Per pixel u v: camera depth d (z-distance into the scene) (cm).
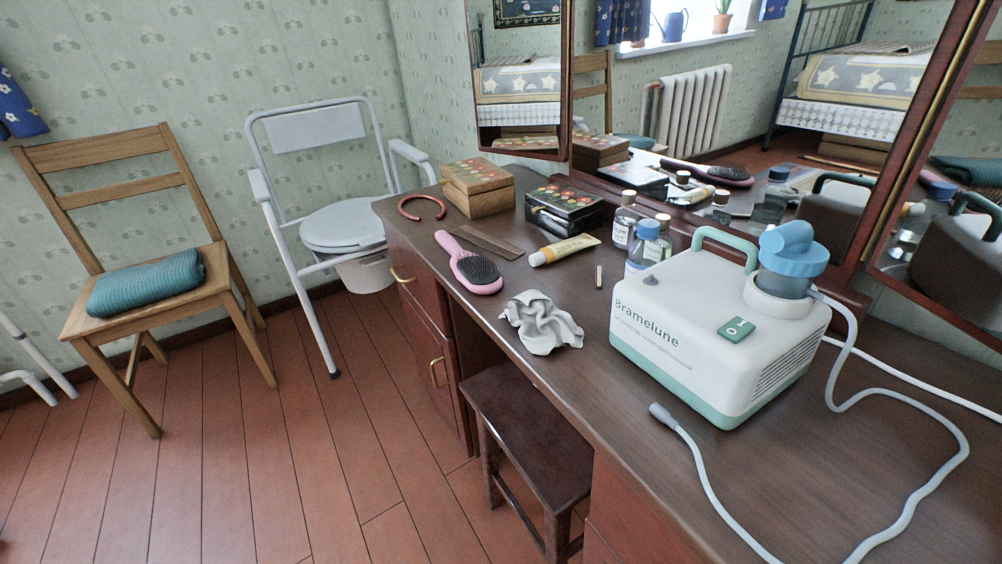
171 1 129.2
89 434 138.5
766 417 42.8
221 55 140.9
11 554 107.6
